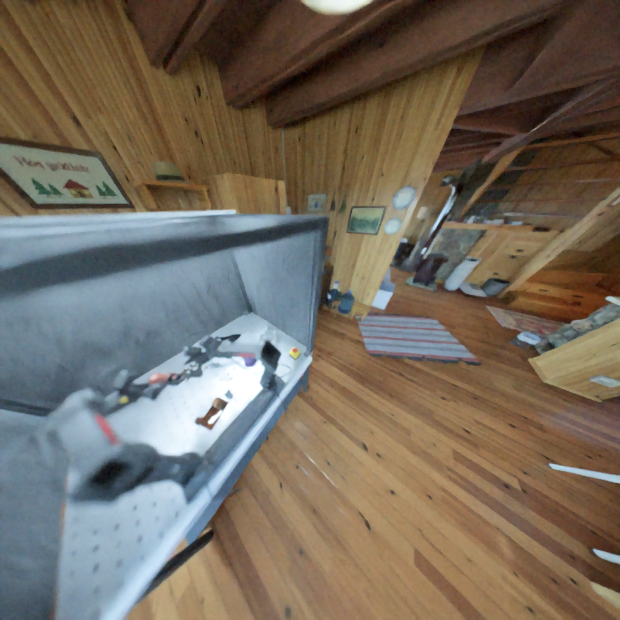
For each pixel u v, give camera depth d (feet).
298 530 2.982
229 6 2.465
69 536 1.531
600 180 6.537
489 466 3.662
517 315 8.480
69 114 2.361
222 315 4.007
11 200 2.249
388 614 2.359
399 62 2.891
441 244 10.933
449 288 10.962
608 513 3.087
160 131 3.164
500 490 3.355
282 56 2.737
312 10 2.270
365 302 8.252
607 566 2.641
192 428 2.265
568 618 2.317
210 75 3.461
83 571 1.382
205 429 2.252
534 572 2.608
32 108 2.142
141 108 2.875
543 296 8.860
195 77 3.285
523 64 2.994
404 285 11.852
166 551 1.461
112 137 2.737
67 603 1.271
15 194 2.256
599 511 3.108
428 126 4.043
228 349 1.921
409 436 4.159
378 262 6.710
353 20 2.159
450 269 11.371
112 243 0.499
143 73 2.761
